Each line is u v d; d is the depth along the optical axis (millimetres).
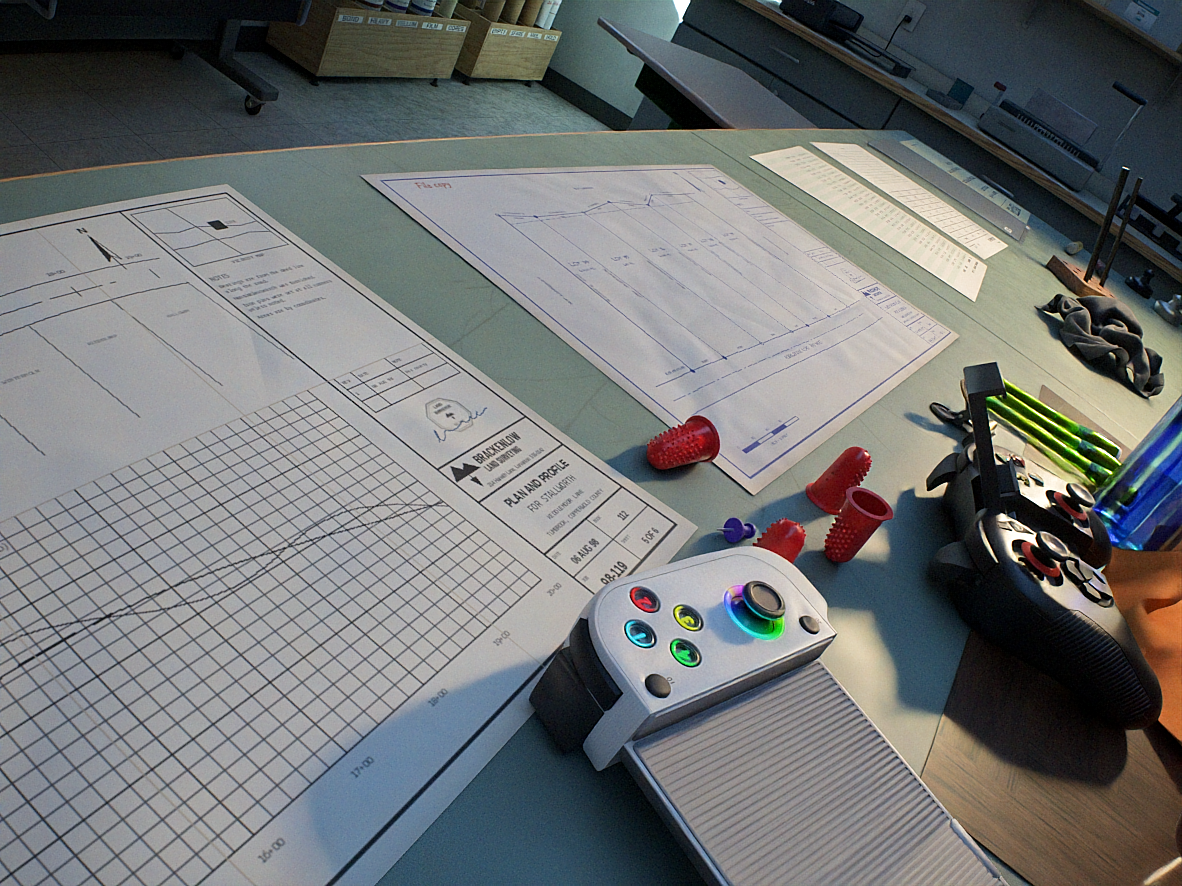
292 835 194
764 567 291
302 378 321
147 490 250
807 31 2966
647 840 234
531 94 4125
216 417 286
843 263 750
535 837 221
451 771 225
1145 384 922
